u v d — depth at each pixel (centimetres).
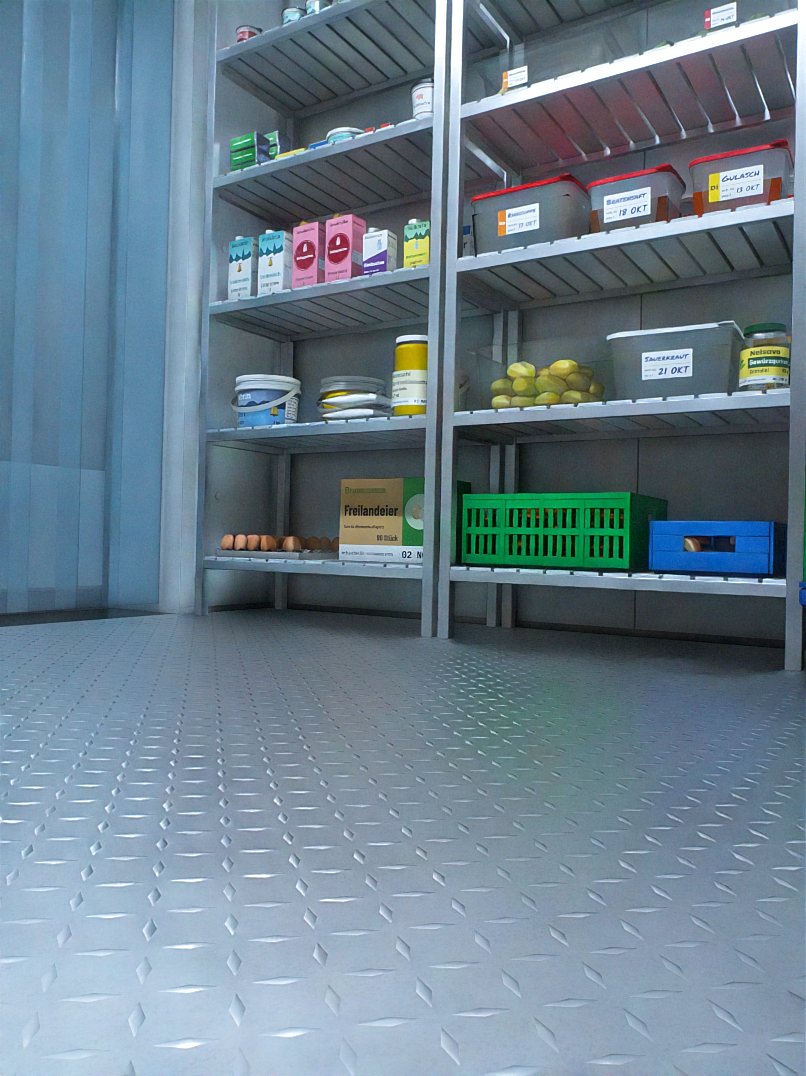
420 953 45.4
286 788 75.0
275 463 276.6
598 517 181.5
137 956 44.3
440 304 199.4
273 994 40.9
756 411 176.4
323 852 59.8
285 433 223.4
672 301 209.3
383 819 67.2
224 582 258.7
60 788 73.4
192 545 246.9
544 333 227.3
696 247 182.0
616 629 215.1
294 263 229.9
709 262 191.3
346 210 258.0
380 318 245.8
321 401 221.4
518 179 226.6
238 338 262.3
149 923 48.1
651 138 208.2
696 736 99.8
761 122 195.6
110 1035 37.3
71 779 76.1
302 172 232.1
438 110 200.0
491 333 235.8
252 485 268.7
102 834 62.3
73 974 42.4
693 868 58.4
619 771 83.3
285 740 92.9
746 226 169.6
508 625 225.6
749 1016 40.0
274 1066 35.3
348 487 226.0
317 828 64.7
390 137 207.4
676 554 172.3
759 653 182.5
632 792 76.3
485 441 221.5
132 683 126.7
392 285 208.1
